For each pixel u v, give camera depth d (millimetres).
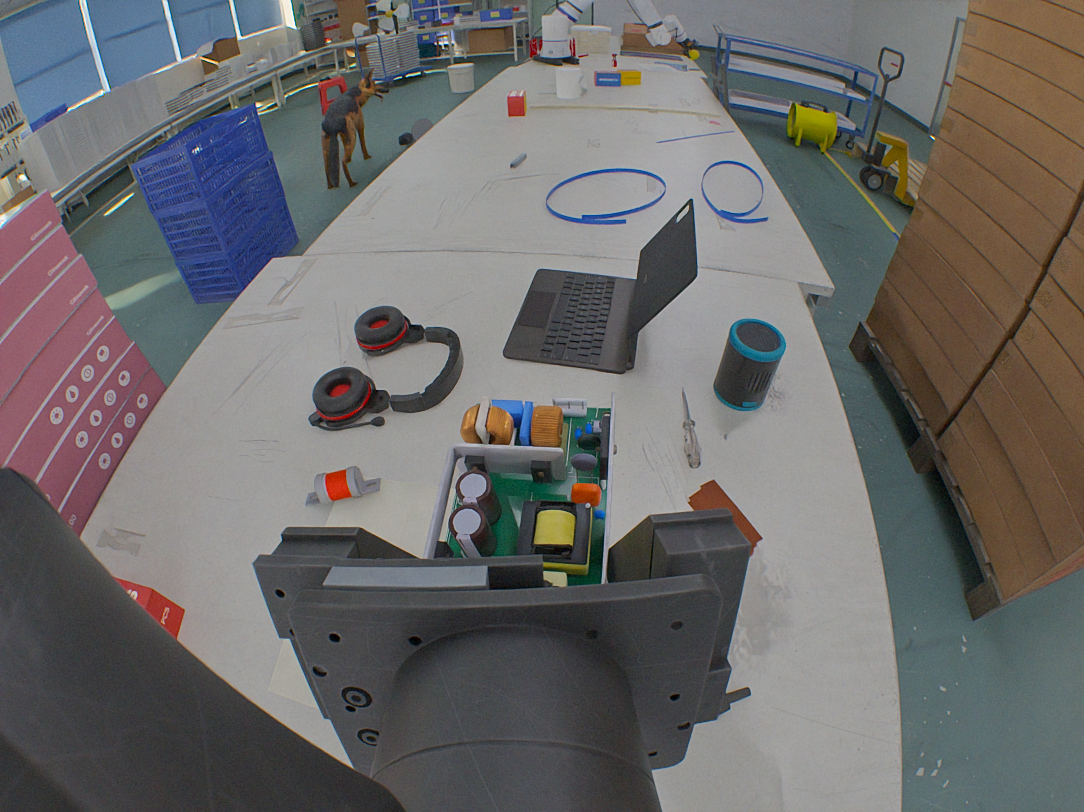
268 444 649
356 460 628
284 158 3766
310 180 3224
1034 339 839
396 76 5446
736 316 798
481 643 96
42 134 2313
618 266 898
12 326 513
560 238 971
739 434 636
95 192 4931
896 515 1307
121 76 4467
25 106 2950
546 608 101
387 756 76
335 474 568
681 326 781
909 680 976
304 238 2553
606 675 97
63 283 620
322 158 3575
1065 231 666
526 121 1572
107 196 4514
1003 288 934
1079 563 850
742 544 124
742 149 1399
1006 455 977
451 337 735
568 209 1061
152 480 610
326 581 107
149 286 2446
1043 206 707
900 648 1039
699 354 737
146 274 2571
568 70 1710
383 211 1109
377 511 578
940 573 1160
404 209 1106
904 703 938
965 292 1093
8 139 2820
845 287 2102
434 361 743
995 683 900
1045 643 924
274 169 2145
